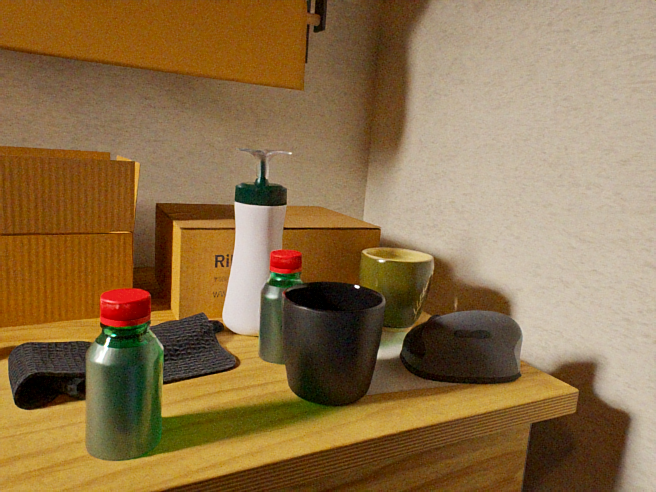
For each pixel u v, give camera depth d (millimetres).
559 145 626
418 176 858
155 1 634
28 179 531
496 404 463
